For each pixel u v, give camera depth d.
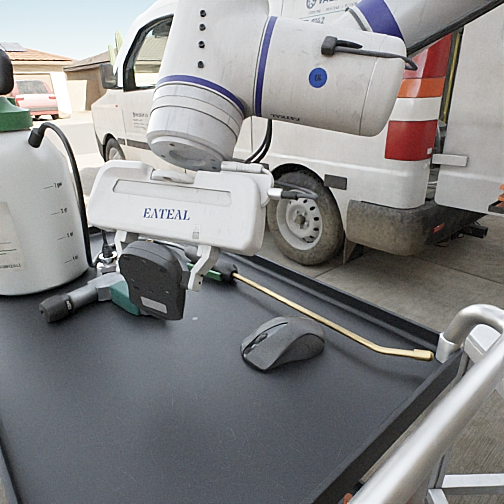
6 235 0.571
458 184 1.838
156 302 0.411
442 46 1.656
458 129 1.770
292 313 0.553
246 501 0.305
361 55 0.363
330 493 0.299
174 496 0.311
